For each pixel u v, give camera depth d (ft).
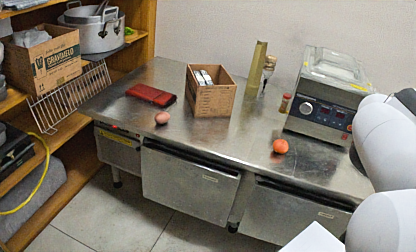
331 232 3.719
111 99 4.702
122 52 6.838
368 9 4.633
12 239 4.101
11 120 4.929
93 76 5.990
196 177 4.034
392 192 0.768
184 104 4.828
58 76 3.753
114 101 4.660
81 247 4.648
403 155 1.013
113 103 4.605
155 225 5.338
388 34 4.725
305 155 4.056
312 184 3.575
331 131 4.193
